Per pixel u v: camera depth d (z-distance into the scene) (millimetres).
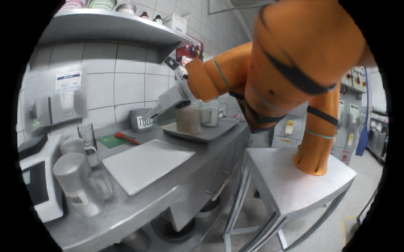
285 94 101
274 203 184
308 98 90
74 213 69
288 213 145
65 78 216
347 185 131
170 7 570
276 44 59
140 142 414
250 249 202
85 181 97
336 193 137
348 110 417
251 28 2807
